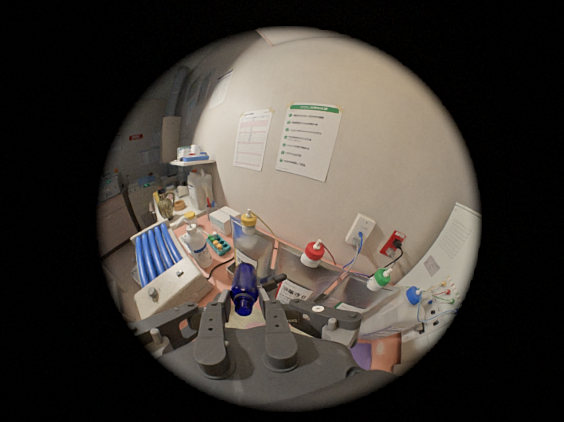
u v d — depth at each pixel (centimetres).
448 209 14.2
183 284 16.6
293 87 24.3
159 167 114.5
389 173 25.5
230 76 26.1
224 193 64.7
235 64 20.3
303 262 18.5
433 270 14.9
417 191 21.7
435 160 13.1
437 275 12.3
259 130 38.3
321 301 22.9
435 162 13.3
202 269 31.2
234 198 61.8
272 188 47.8
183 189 72.8
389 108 15.0
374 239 36.2
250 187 53.0
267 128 36.7
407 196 24.5
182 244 33.8
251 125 38.5
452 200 12.0
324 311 5.6
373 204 32.2
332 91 20.6
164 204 39.4
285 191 45.7
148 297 8.4
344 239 42.4
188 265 21.4
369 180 29.9
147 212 87.8
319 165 35.5
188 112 51.8
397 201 27.2
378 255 37.4
